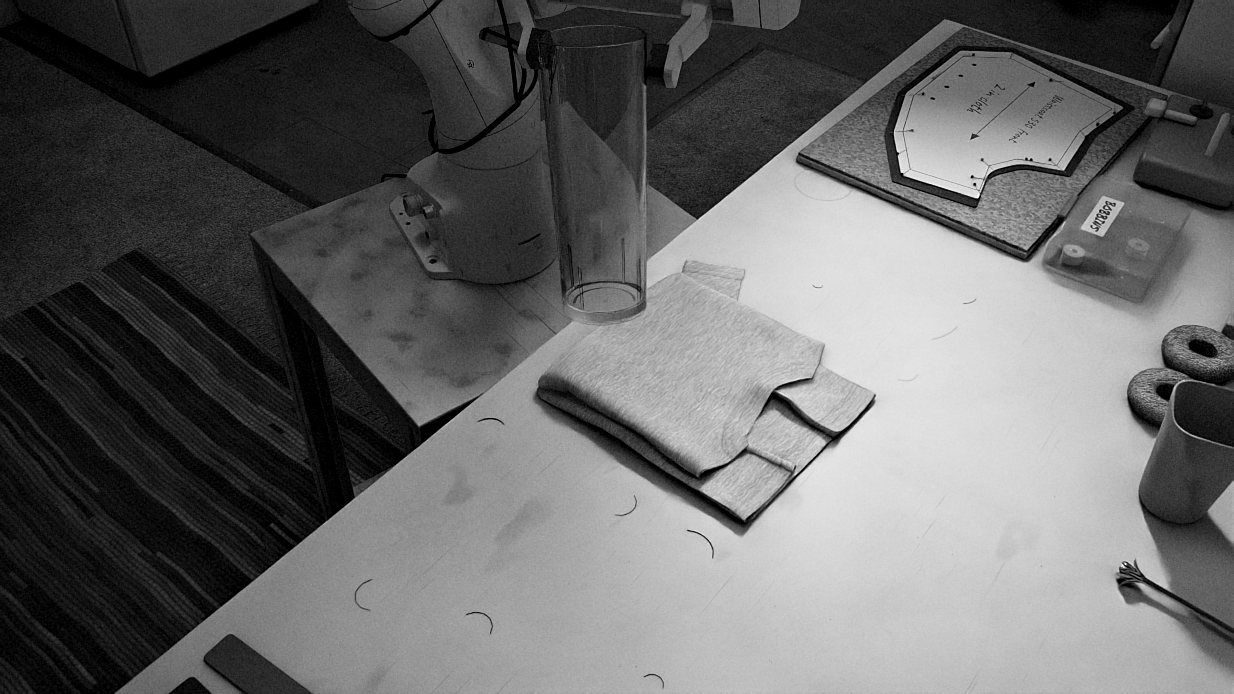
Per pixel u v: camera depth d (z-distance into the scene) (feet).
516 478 2.836
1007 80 4.320
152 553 5.606
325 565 2.626
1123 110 4.173
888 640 2.501
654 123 8.758
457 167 3.738
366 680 2.404
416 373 3.636
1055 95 4.240
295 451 6.131
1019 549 2.696
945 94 4.231
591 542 2.690
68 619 5.312
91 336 6.799
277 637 2.480
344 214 4.283
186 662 2.429
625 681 2.413
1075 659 2.473
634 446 2.881
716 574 2.626
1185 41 4.346
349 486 5.162
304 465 6.057
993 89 4.266
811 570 2.640
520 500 2.783
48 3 9.309
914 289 3.430
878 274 3.482
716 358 3.129
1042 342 3.258
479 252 3.921
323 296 3.918
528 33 1.959
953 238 3.629
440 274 3.986
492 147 3.651
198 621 5.316
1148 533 2.739
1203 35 4.292
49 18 9.456
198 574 5.516
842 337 3.259
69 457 6.067
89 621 5.305
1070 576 2.639
